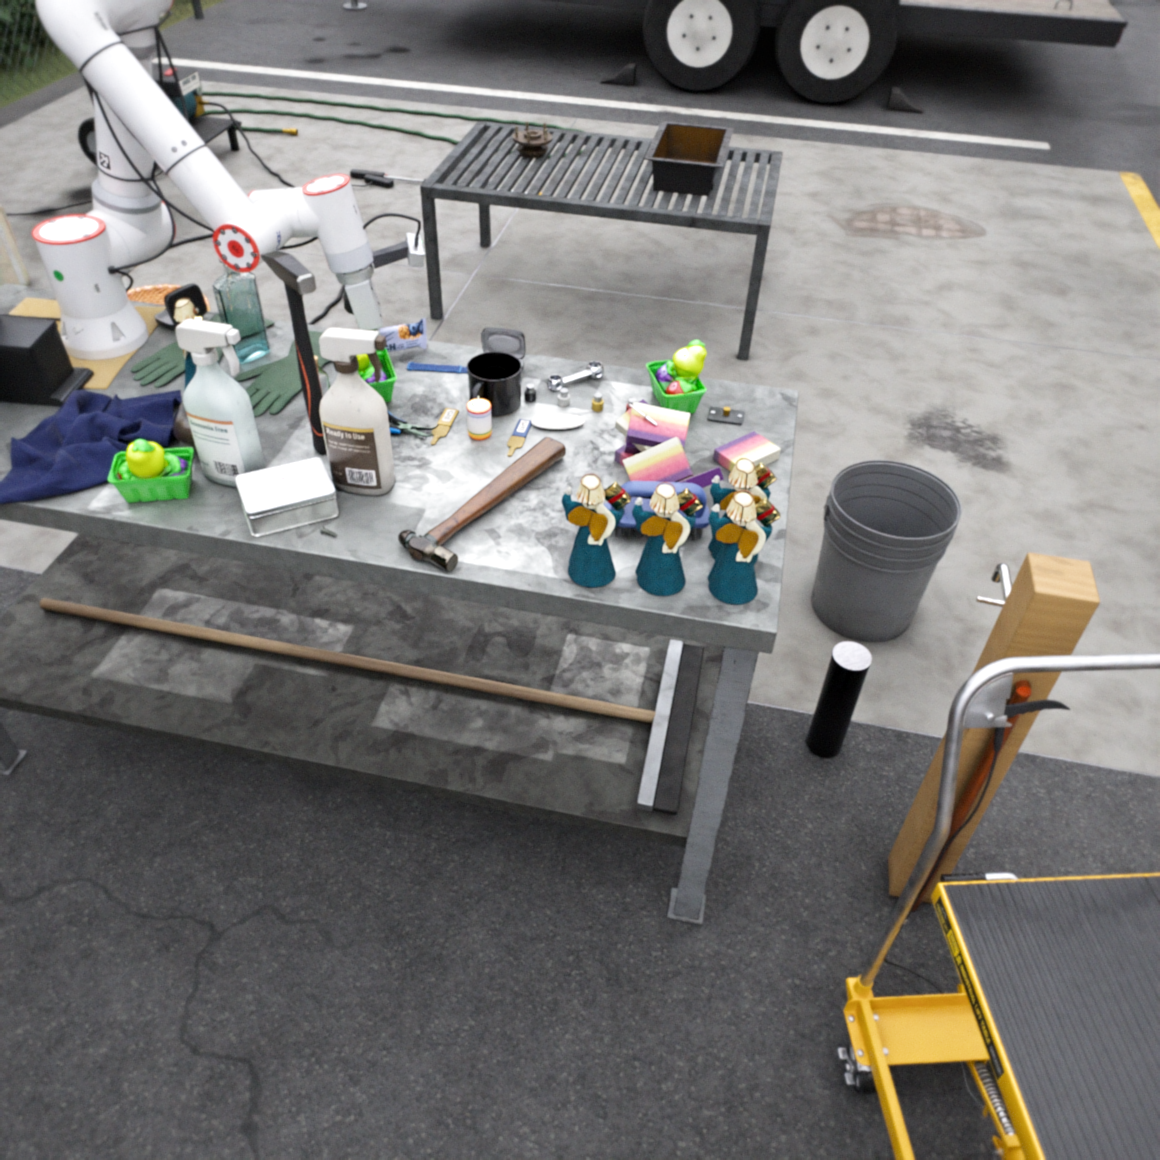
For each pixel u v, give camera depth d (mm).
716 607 1325
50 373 1624
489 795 1788
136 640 2051
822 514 2853
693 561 1394
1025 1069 1104
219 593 2162
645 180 3412
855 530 2265
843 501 2475
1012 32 5411
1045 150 5195
